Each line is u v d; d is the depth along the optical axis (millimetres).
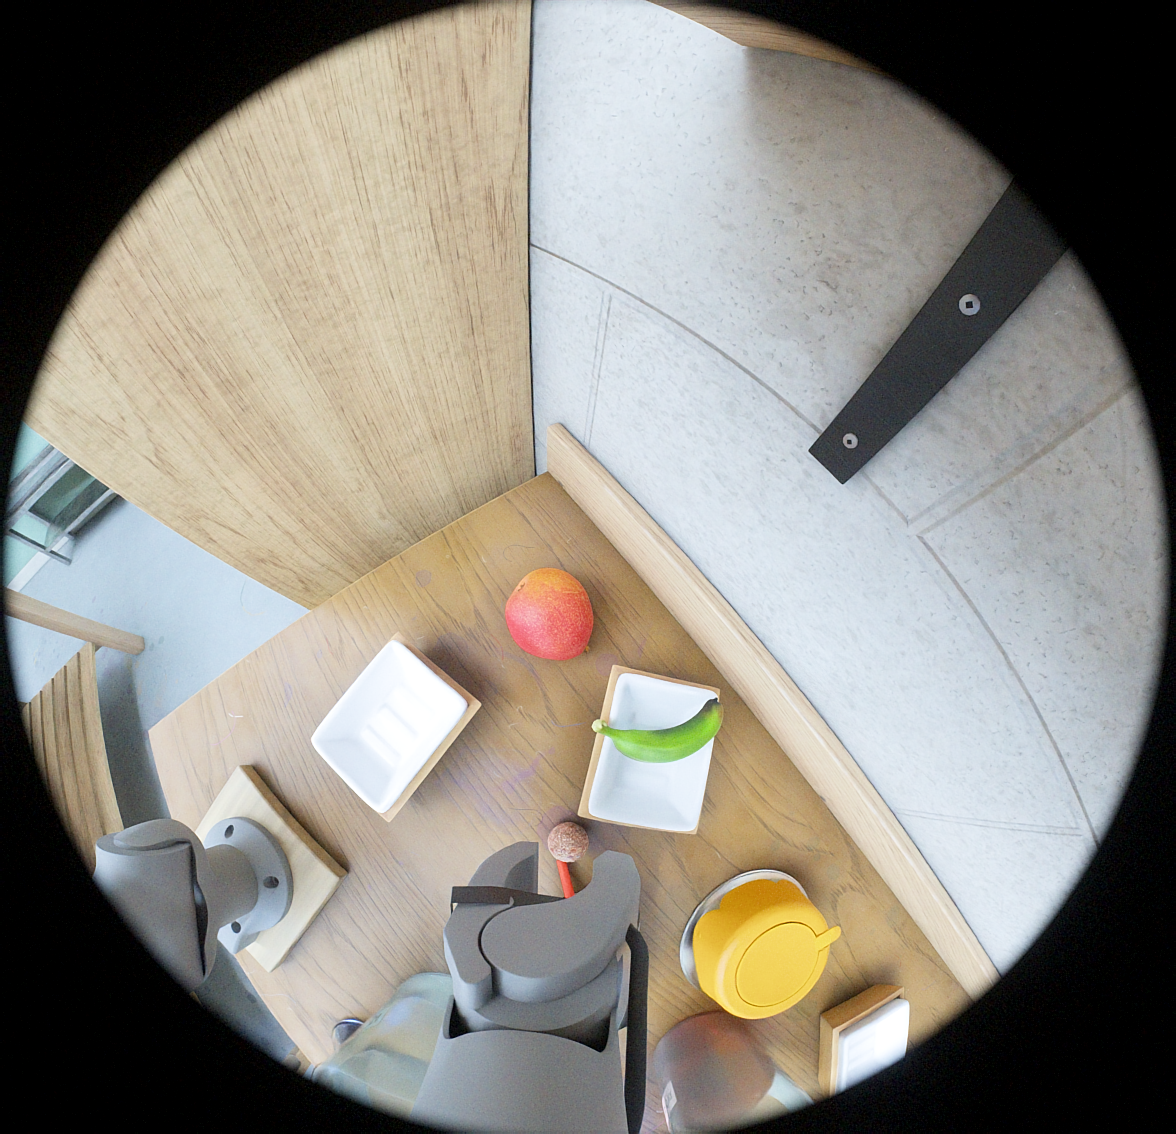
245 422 176
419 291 192
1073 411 50
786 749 282
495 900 112
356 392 223
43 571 938
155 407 121
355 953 176
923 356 81
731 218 106
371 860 217
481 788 257
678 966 200
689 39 54
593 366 248
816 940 173
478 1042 52
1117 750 54
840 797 239
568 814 255
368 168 109
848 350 107
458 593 327
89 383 81
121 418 107
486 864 142
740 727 297
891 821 202
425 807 244
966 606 112
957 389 81
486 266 205
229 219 85
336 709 225
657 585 329
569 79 94
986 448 81
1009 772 108
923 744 161
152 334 95
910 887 195
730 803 267
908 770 179
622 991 100
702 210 112
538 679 301
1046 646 82
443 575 333
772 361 138
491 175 148
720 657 301
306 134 76
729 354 154
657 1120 116
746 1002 152
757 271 115
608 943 93
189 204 67
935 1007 147
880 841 212
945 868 169
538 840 244
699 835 254
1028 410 63
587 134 116
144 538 1159
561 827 234
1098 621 60
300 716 259
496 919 102
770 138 71
